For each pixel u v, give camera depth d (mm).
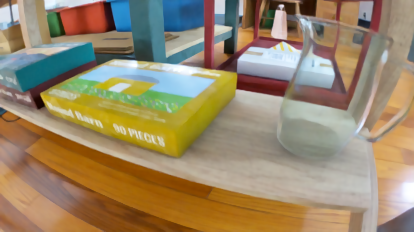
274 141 283
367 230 159
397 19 187
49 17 1082
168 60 641
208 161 253
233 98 384
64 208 351
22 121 624
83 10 970
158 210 371
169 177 447
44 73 345
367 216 176
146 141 259
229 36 1075
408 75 1129
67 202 366
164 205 382
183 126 238
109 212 358
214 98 297
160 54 565
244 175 233
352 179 215
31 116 338
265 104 366
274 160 252
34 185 392
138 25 487
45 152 496
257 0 896
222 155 262
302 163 245
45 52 381
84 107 269
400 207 311
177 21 876
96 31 1062
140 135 255
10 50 928
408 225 173
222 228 336
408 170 406
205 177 232
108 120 263
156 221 348
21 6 412
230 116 335
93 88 315
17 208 323
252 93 401
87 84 330
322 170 233
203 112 277
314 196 200
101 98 285
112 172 453
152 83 323
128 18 943
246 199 394
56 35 1191
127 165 474
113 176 442
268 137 290
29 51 429
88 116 280
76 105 275
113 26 1085
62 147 518
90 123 291
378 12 310
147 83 323
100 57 628
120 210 365
